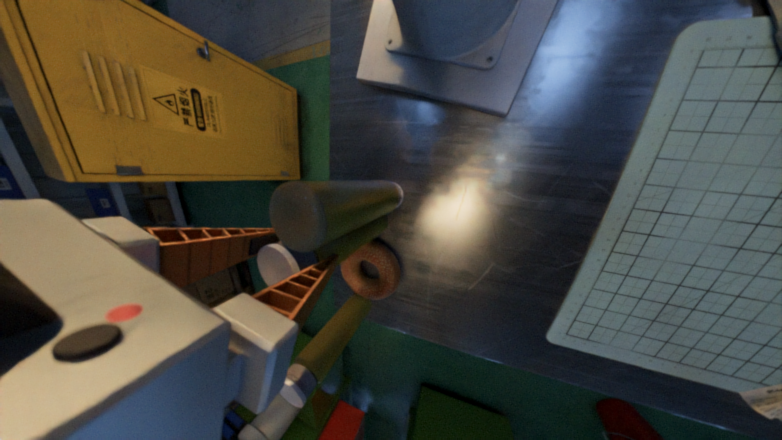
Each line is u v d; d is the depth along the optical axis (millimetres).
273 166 1014
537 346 229
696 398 176
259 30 1090
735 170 125
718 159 127
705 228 140
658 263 159
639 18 124
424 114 204
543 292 209
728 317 148
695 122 127
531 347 232
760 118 113
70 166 413
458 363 1248
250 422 1227
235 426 1163
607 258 175
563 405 1048
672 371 177
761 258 131
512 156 185
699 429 802
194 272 79
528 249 203
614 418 851
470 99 174
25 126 477
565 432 1095
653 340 177
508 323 235
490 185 200
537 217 191
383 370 1562
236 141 802
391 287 247
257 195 1520
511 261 213
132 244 55
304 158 1235
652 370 186
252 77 806
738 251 136
